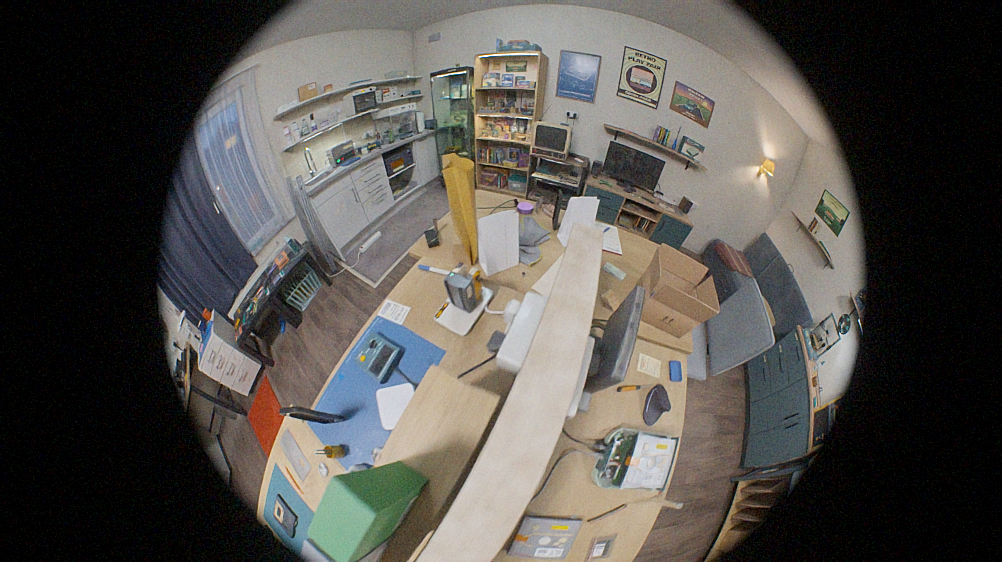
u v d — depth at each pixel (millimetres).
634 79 1096
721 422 718
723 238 1704
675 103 1061
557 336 209
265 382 666
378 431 302
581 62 1178
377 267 1625
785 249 815
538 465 122
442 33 1146
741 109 591
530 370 184
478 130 1969
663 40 580
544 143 1689
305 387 818
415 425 183
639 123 1432
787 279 706
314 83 638
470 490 103
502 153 2177
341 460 220
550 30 967
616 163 1750
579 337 208
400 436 170
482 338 488
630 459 268
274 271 948
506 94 1702
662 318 520
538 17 857
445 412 200
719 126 923
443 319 497
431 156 2294
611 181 1921
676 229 1665
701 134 1124
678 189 1703
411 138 1804
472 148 2311
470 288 459
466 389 222
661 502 164
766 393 520
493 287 593
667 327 529
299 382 823
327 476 180
